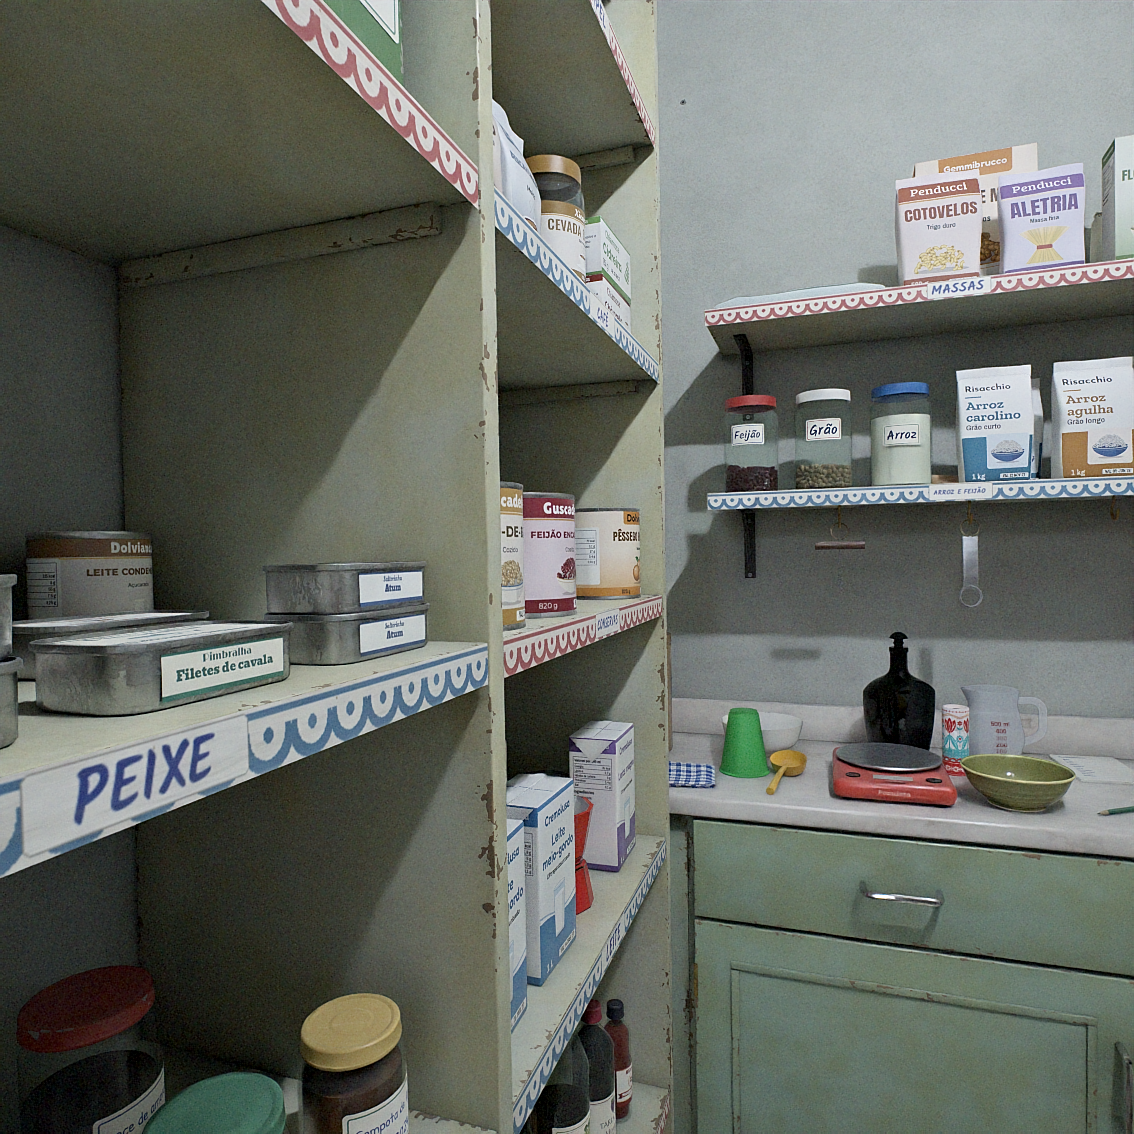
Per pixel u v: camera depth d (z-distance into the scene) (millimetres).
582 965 723
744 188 1512
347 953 554
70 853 572
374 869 544
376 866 544
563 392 1064
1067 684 1351
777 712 1495
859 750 1241
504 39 808
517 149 694
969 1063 1036
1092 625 1336
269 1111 387
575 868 834
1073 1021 990
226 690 327
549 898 705
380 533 535
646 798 1053
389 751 538
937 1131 1052
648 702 1049
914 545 1428
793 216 1482
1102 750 1316
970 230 1204
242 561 576
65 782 227
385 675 391
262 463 567
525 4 757
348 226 523
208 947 597
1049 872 998
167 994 613
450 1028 528
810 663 1495
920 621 1428
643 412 1040
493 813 513
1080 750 1327
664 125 1561
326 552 550
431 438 520
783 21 1478
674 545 1578
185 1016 607
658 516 1037
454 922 524
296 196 491
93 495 593
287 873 570
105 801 239
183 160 444
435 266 515
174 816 605
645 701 1050
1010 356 1367
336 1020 481
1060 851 1011
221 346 577
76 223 524
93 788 235
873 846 1069
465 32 503
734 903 1136
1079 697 1346
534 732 1106
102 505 601
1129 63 1295
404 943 538
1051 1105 1005
